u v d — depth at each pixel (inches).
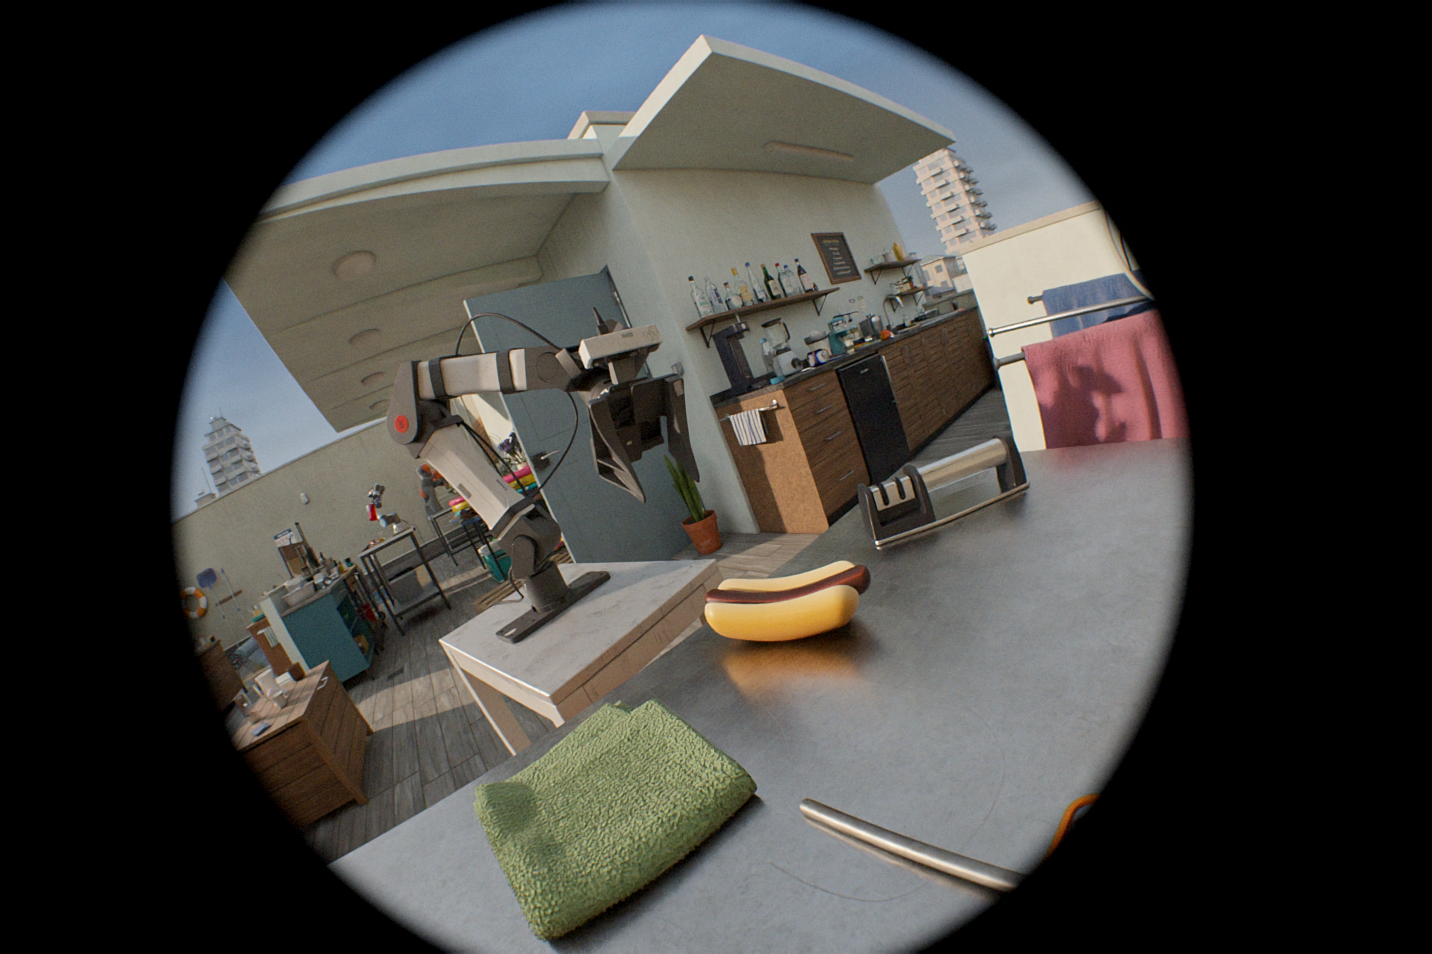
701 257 114.53
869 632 13.36
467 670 28.03
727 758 9.57
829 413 102.88
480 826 10.69
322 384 160.11
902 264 165.81
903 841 6.31
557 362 22.35
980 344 162.74
